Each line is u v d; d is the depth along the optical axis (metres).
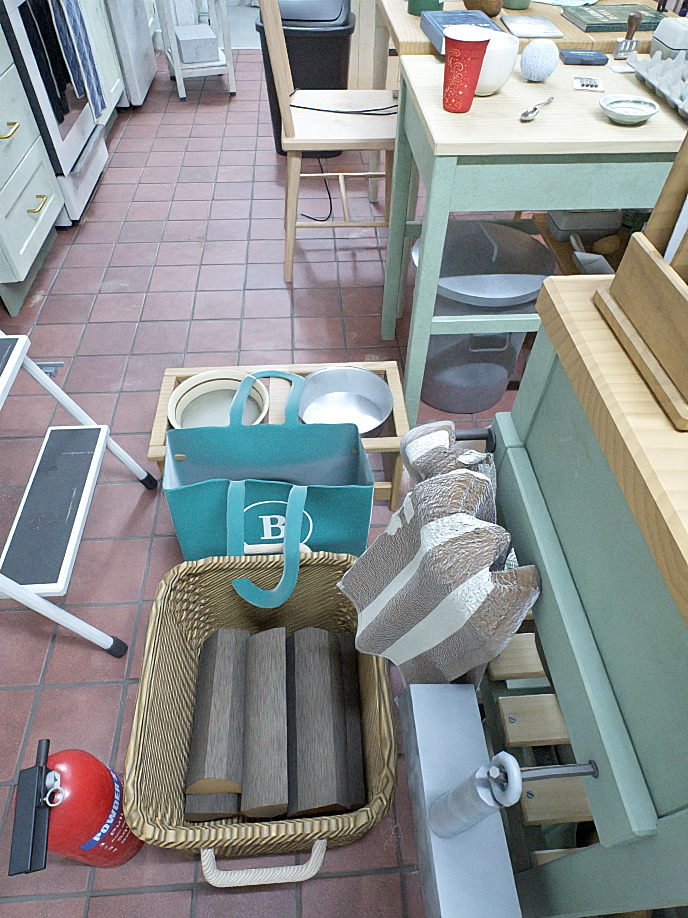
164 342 1.712
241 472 1.139
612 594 0.333
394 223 1.449
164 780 0.802
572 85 1.098
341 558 0.897
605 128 0.962
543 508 0.417
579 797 0.517
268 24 1.382
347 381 1.293
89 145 2.149
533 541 0.408
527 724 0.557
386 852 0.903
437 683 0.529
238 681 0.907
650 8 1.349
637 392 0.308
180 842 0.654
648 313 0.311
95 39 2.385
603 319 0.350
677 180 0.295
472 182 0.985
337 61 2.271
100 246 2.059
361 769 0.885
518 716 0.561
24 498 1.053
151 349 1.690
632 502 0.286
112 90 2.584
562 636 0.366
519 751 0.555
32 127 1.792
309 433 1.096
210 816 0.860
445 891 0.405
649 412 0.299
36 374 1.073
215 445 1.101
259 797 0.781
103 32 2.508
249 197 2.315
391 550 0.542
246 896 0.866
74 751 0.753
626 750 0.313
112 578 1.206
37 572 0.954
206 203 2.277
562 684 0.369
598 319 0.350
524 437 0.455
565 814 0.508
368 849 0.905
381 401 1.262
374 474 1.396
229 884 0.658
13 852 0.608
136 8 2.805
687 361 0.283
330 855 0.899
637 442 0.285
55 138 1.884
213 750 0.833
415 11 1.332
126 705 1.041
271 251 2.051
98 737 1.006
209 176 2.433
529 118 0.961
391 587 0.551
